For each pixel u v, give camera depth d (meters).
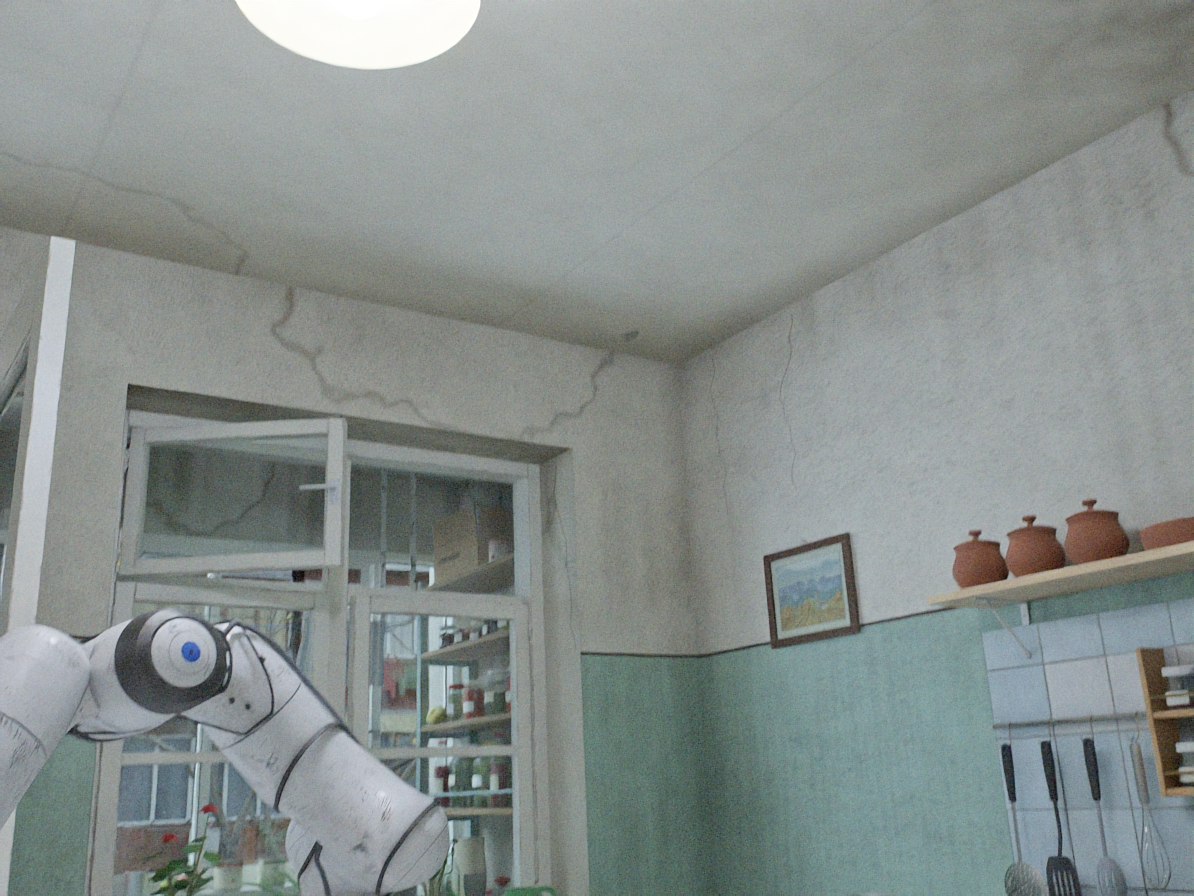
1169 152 2.388
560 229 2.832
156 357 2.817
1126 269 2.438
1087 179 2.548
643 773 3.276
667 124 2.404
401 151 2.459
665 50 2.162
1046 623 2.479
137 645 1.068
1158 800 2.220
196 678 1.091
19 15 1.987
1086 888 2.323
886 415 2.969
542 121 2.372
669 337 3.546
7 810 1.003
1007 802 2.504
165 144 2.393
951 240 2.859
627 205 2.730
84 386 2.702
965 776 2.618
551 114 2.349
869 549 2.959
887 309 3.014
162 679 1.068
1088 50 2.220
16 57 2.096
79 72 2.147
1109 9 2.103
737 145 2.495
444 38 1.459
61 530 2.587
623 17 2.064
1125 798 2.277
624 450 3.561
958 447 2.757
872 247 3.005
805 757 3.058
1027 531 2.383
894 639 2.849
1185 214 2.340
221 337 2.925
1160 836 2.168
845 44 2.168
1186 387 2.291
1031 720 2.480
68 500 2.613
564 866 3.194
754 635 3.294
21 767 1.000
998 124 2.460
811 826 3.006
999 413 2.668
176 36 2.059
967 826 2.596
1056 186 2.615
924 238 2.936
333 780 1.213
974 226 2.803
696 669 3.484
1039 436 2.568
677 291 3.218
